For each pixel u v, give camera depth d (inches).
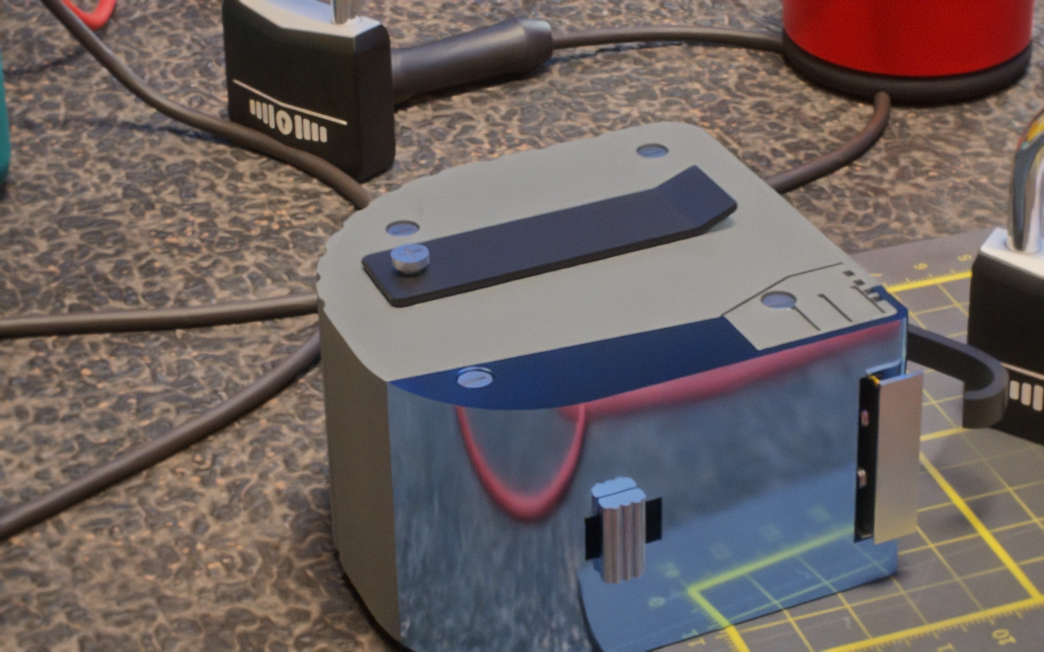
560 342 15.36
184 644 16.04
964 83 22.61
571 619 15.32
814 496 15.72
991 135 22.17
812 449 15.57
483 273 15.99
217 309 19.55
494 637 15.35
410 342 15.40
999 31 22.59
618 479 15.04
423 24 24.64
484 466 14.87
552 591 15.21
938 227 20.69
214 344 19.35
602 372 15.04
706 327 15.46
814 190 21.32
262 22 21.74
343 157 21.63
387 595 15.73
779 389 15.29
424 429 14.94
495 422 14.74
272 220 21.12
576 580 15.21
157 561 16.85
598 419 14.82
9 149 21.47
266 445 18.08
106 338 19.48
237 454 17.99
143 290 20.13
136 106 23.19
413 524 15.28
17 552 16.98
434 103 23.04
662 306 15.70
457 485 14.98
